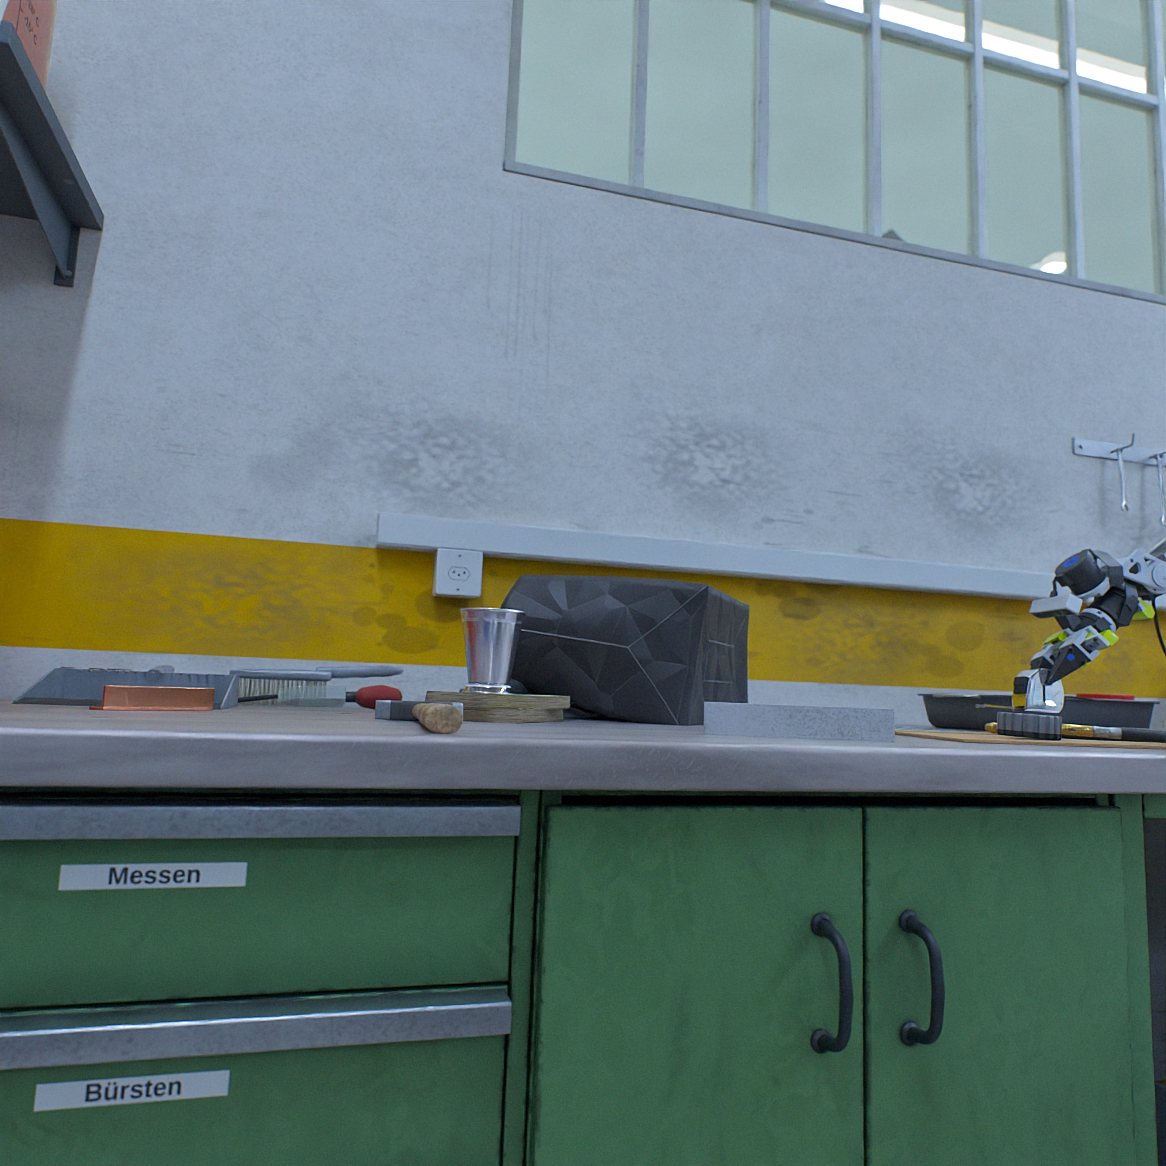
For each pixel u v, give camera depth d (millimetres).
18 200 1437
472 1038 717
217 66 1616
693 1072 747
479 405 1682
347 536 1585
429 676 1597
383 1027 667
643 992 743
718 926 768
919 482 1946
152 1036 624
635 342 1790
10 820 614
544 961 723
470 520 1652
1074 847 883
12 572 1429
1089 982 869
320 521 1575
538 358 1727
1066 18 2525
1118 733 1038
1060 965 862
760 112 2186
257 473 1554
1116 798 926
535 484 1696
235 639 1512
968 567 1909
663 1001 746
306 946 690
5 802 626
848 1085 785
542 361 1729
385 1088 694
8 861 640
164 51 1592
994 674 1944
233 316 1573
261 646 1523
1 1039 598
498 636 1127
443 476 1647
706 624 1273
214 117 1604
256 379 1572
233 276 1581
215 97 1608
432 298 1680
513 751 703
